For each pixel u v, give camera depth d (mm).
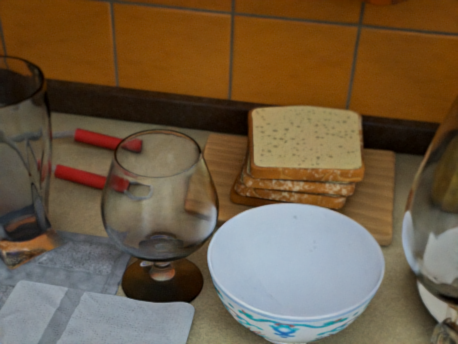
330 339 602
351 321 555
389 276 649
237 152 745
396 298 632
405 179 737
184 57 756
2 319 608
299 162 651
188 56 755
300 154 658
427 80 724
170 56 758
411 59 714
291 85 753
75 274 644
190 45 747
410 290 638
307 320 531
